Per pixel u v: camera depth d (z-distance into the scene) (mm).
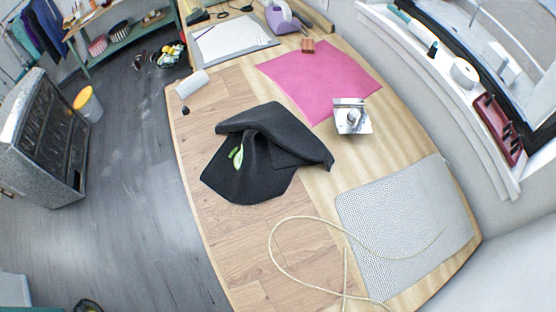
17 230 977
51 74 1862
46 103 910
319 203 524
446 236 455
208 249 470
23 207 1131
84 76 2065
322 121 631
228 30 923
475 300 243
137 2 2078
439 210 499
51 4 1058
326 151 556
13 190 1024
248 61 753
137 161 1459
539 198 242
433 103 571
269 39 875
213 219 504
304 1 980
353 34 790
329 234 488
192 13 1000
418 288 404
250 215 510
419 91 610
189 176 554
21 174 681
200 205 519
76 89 1952
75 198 1205
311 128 620
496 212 403
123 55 2153
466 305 254
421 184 534
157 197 1336
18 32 790
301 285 433
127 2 1978
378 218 502
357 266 449
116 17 2051
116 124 1630
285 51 778
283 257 465
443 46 541
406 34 547
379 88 696
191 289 1066
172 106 664
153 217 1269
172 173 1420
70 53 1911
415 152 585
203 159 577
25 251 896
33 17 861
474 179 483
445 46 544
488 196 433
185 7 1133
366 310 393
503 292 185
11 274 572
